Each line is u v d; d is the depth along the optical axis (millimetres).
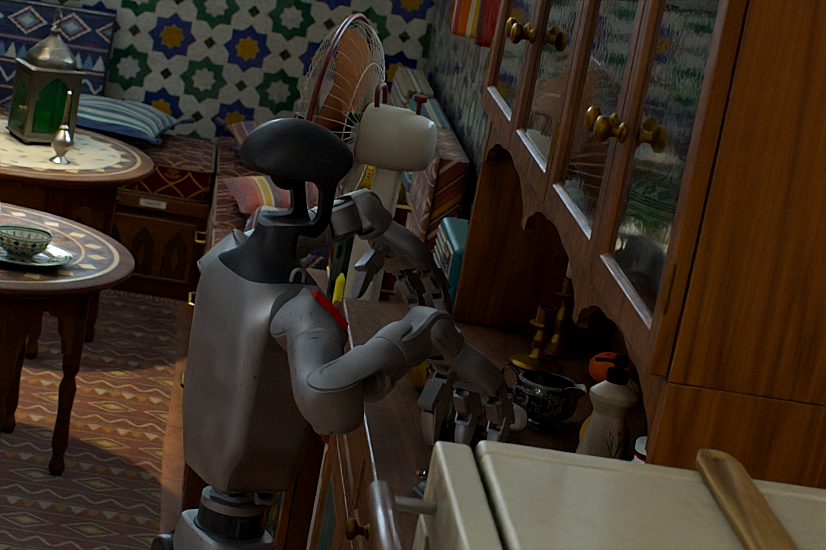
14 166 5709
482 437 2975
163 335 6369
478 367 2638
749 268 2083
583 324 2614
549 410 3110
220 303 2740
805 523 1747
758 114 2045
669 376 2105
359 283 3143
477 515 1643
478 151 5722
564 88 2823
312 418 2473
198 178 6707
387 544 1613
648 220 2250
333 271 4330
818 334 2106
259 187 6054
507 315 3662
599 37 2678
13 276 4650
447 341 2603
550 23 3063
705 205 2069
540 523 1633
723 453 1868
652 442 2128
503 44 3489
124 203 6701
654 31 2363
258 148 2684
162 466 5281
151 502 5016
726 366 2106
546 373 3185
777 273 2086
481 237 3624
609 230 2421
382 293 4437
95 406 5613
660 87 2291
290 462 2766
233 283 2723
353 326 3507
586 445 2949
